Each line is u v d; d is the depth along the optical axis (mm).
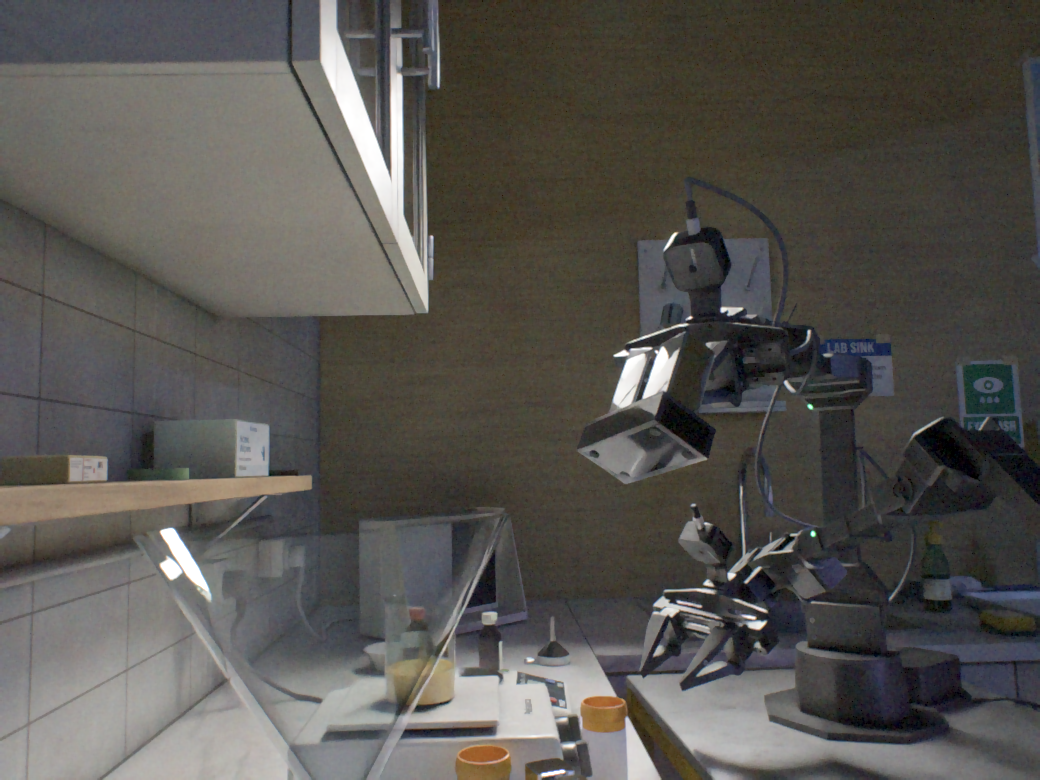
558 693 1055
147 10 487
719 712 1042
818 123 2123
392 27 870
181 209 750
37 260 772
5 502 465
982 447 669
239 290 1086
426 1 861
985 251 2101
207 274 995
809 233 2094
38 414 768
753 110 2123
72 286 835
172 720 1069
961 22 2160
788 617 1877
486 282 2062
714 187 690
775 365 656
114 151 612
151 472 826
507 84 2114
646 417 537
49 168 643
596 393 2042
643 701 1124
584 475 2021
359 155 636
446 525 1679
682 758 943
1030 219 2112
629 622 1676
